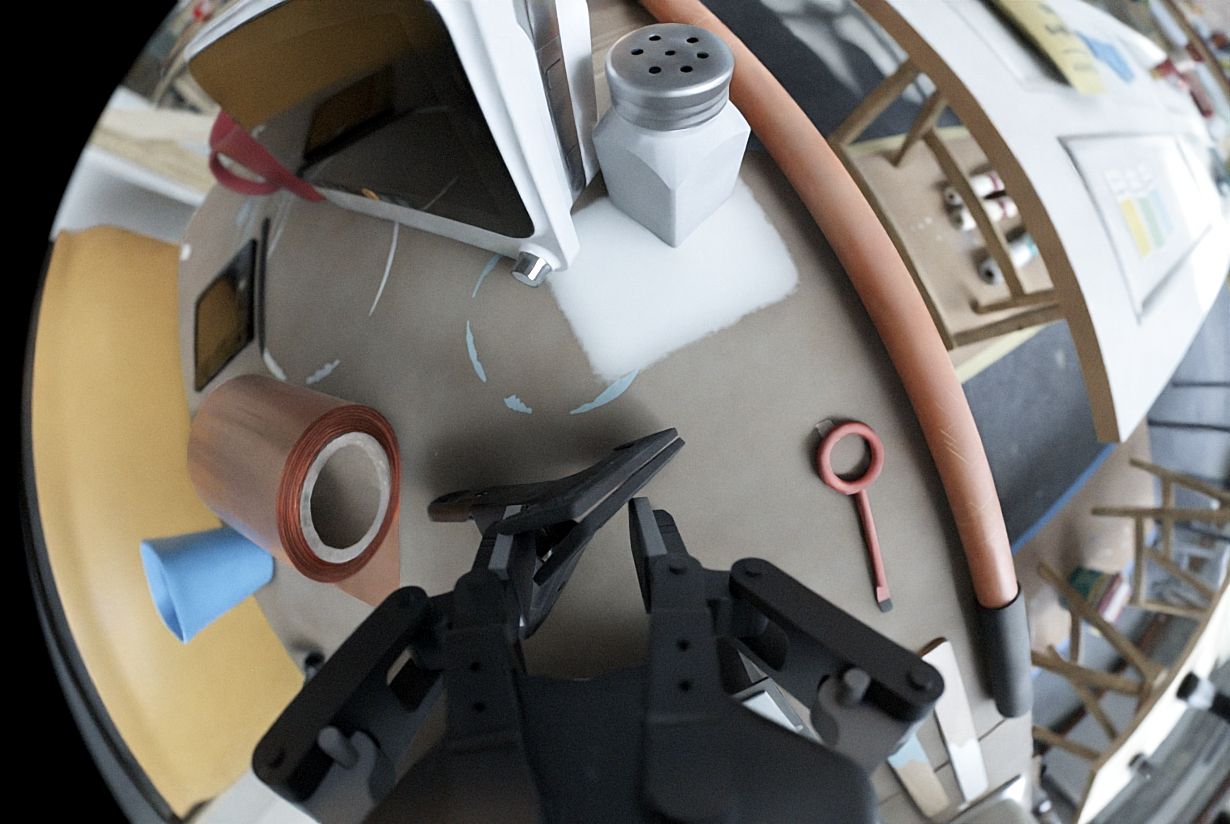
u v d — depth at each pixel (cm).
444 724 18.1
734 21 85.0
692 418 18.3
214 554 9.6
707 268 17.6
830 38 89.6
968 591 21.6
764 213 17.8
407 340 16.0
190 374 12.0
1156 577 143.9
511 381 17.0
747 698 13.0
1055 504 118.2
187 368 11.8
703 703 5.2
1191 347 132.9
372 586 16.7
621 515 18.3
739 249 17.6
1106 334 26.6
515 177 8.8
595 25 14.8
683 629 6.7
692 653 6.2
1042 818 46.4
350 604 16.5
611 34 15.1
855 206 15.2
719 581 9.6
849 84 92.8
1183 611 84.0
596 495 10.0
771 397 18.7
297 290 14.1
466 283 16.2
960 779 24.2
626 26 15.1
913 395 17.7
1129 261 26.8
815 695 7.5
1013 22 20.7
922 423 18.2
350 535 13.0
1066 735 131.0
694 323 17.8
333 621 16.4
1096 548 126.3
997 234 77.1
